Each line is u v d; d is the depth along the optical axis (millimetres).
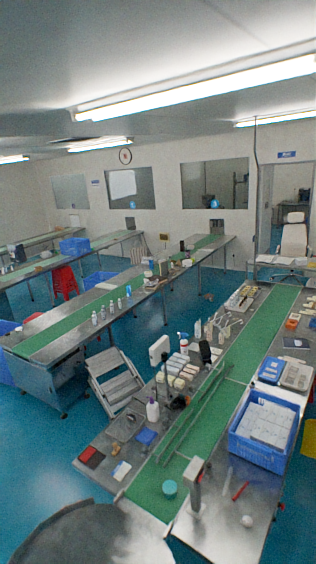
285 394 2195
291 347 2678
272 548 1998
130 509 1583
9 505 2434
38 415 3299
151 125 3104
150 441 1935
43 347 3111
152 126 3212
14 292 6791
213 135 5884
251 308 3418
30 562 1417
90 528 1524
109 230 8431
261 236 6254
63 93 1369
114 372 3841
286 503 2239
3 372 3744
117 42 855
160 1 657
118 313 3640
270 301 3521
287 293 3664
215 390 2276
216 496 1596
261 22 828
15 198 8808
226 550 1376
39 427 3143
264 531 1429
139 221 7713
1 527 2289
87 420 3163
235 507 1537
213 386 2342
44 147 4465
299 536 2044
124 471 1774
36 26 707
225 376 2432
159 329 4690
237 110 2667
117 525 1524
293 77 1572
